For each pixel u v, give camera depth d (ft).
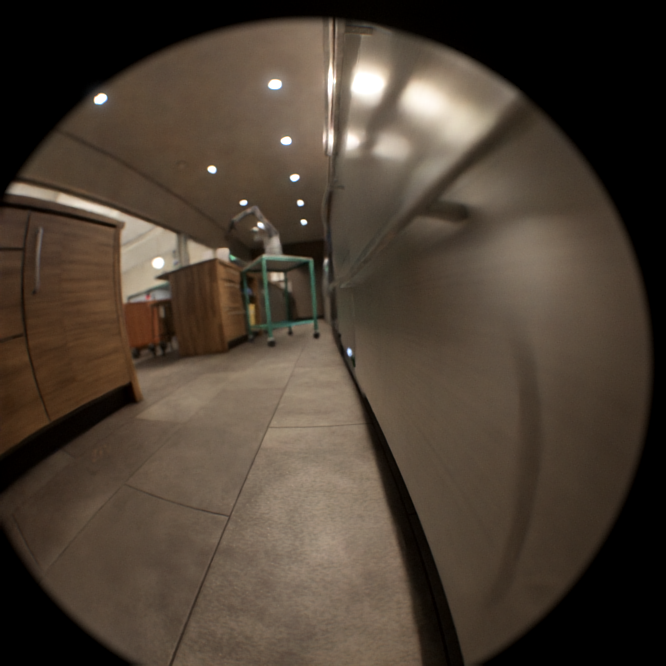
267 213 11.755
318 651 0.235
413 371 0.656
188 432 1.768
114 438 1.538
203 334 5.888
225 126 3.614
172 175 5.412
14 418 0.552
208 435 1.726
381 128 0.419
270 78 1.881
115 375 2.121
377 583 0.496
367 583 0.505
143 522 0.732
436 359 0.493
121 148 2.529
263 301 10.201
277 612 0.403
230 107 2.782
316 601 0.453
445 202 0.256
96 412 1.851
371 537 0.733
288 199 10.134
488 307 0.271
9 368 0.547
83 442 1.351
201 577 0.516
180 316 5.774
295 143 5.193
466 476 0.326
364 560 0.619
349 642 0.261
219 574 0.551
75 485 0.783
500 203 0.165
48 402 1.026
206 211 9.730
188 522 0.815
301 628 0.335
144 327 7.628
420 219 0.438
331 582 0.535
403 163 0.405
